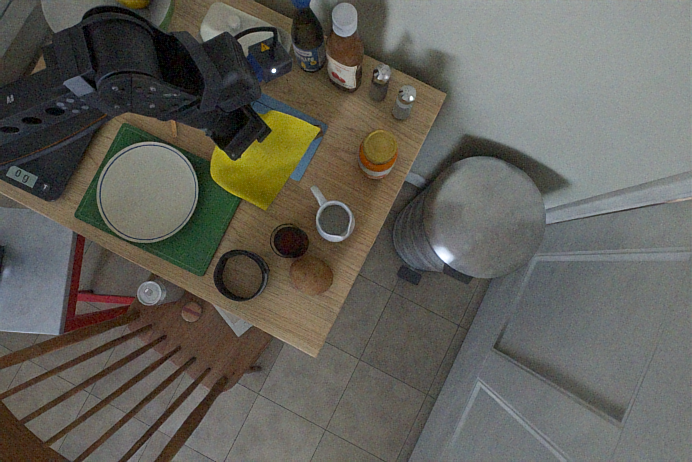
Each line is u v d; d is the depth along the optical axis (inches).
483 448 37.97
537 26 19.88
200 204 26.92
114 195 26.61
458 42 23.93
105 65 11.87
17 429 22.95
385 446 53.61
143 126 27.74
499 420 37.65
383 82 25.08
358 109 27.88
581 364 30.56
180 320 37.93
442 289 55.79
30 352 26.81
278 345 54.98
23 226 32.35
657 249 28.18
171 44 14.10
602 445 24.64
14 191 27.25
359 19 26.56
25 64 58.66
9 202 57.02
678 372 22.13
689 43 16.83
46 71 12.76
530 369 36.16
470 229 31.45
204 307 38.06
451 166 33.08
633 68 19.48
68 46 12.04
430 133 38.65
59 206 27.15
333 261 26.77
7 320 31.57
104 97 12.47
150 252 26.59
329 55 24.13
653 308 26.50
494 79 25.66
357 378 54.53
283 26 28.52
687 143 22.65
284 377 54.53
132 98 12.99
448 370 54.65
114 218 26.30
